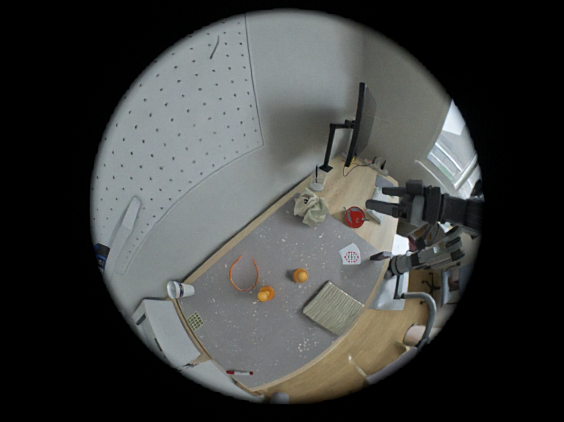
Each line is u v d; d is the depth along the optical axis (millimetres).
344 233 422
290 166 512
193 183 201
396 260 279
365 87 119
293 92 242
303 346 158
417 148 395
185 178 177
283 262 371
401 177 704
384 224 422
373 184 609
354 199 535
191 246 300
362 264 329
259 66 116
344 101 455
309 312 240
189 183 192
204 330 158
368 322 460
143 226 107
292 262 370
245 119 204
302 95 271
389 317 393
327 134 575
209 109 127
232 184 330
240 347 142
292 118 328
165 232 190
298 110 316
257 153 331
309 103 320
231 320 220
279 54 100
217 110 141
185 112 93
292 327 215
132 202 62
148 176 93
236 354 113
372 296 239
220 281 317
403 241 401
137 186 74
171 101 54
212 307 241
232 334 179
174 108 69
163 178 128
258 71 129
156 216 139
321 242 409
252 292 301
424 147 322
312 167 692
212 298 266
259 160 356
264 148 338
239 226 481
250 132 241
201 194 256
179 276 284
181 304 206
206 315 210
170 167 133
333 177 654
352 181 627
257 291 304
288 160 473
